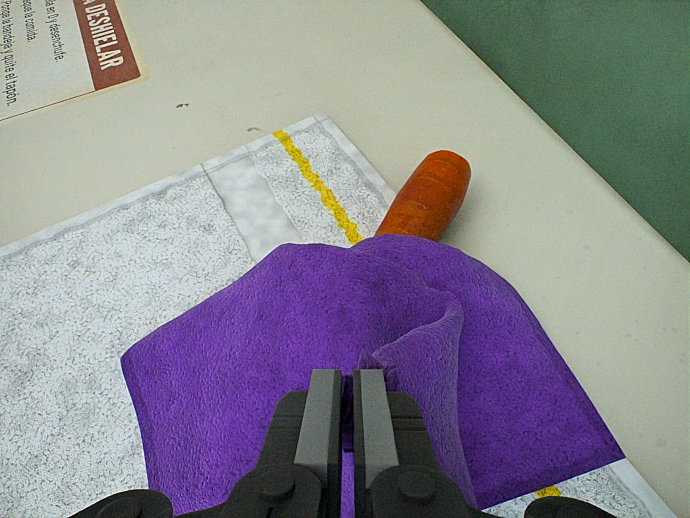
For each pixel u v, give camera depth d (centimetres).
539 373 16.5
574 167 22.9
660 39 33.3
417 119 25.6
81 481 15.6
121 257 20.9
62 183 24.4
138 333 18.7
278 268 16.5
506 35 48.8
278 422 8.3
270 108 26.9
